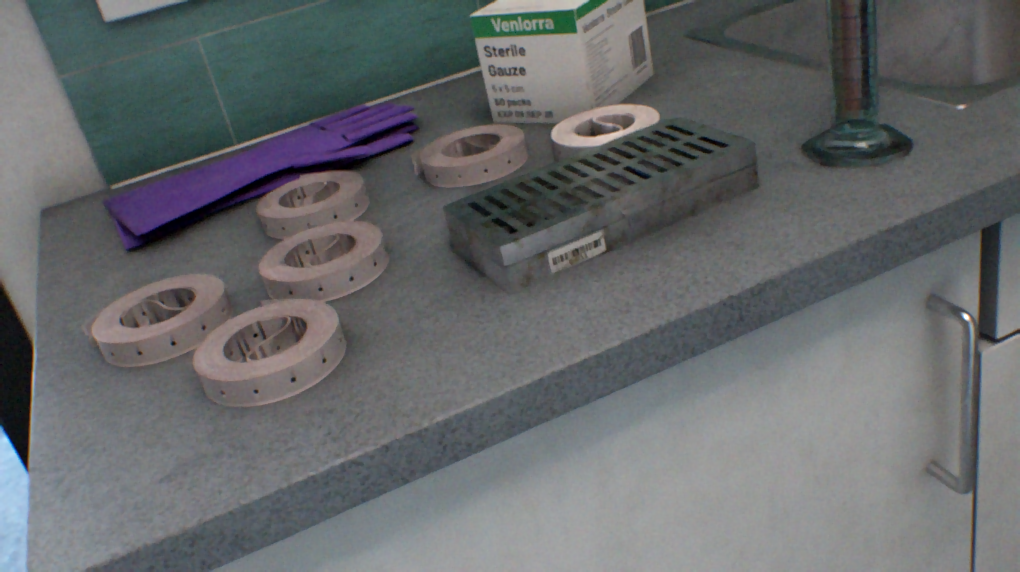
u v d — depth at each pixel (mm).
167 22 948
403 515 550
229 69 988
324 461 499
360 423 523
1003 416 750
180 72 970
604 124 803
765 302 576
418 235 726
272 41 995
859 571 749
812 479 685
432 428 512
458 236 668
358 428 519
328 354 573
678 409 607
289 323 602
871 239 592
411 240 721
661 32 1082
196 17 957
